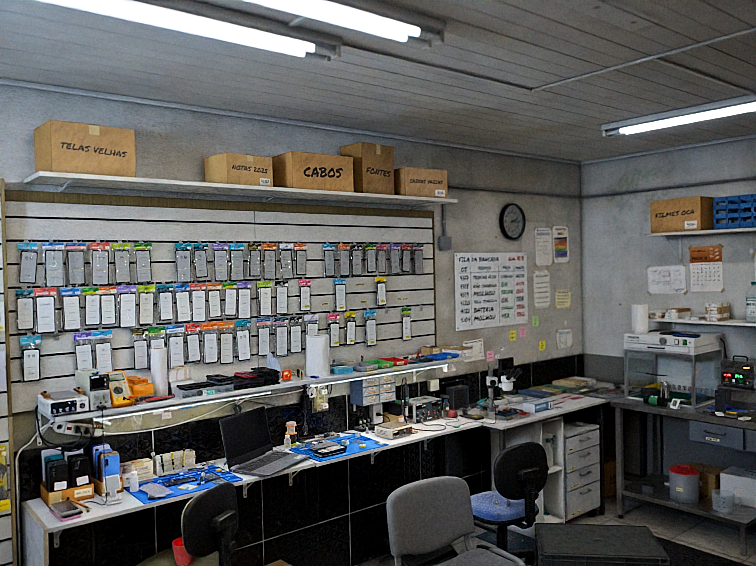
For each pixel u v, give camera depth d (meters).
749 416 4.152
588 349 5.591
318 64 2.757
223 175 3.261
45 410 2.718
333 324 3.926
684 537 4.388
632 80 3.108
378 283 4.144
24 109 2.922
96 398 2.773
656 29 2.431
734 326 4.668
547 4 2.173
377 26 2.202
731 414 4.216
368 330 4.096
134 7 1.967
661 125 3.871
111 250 3.142
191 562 2.997
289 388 3.787
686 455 4.964
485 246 4.841
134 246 3.184
